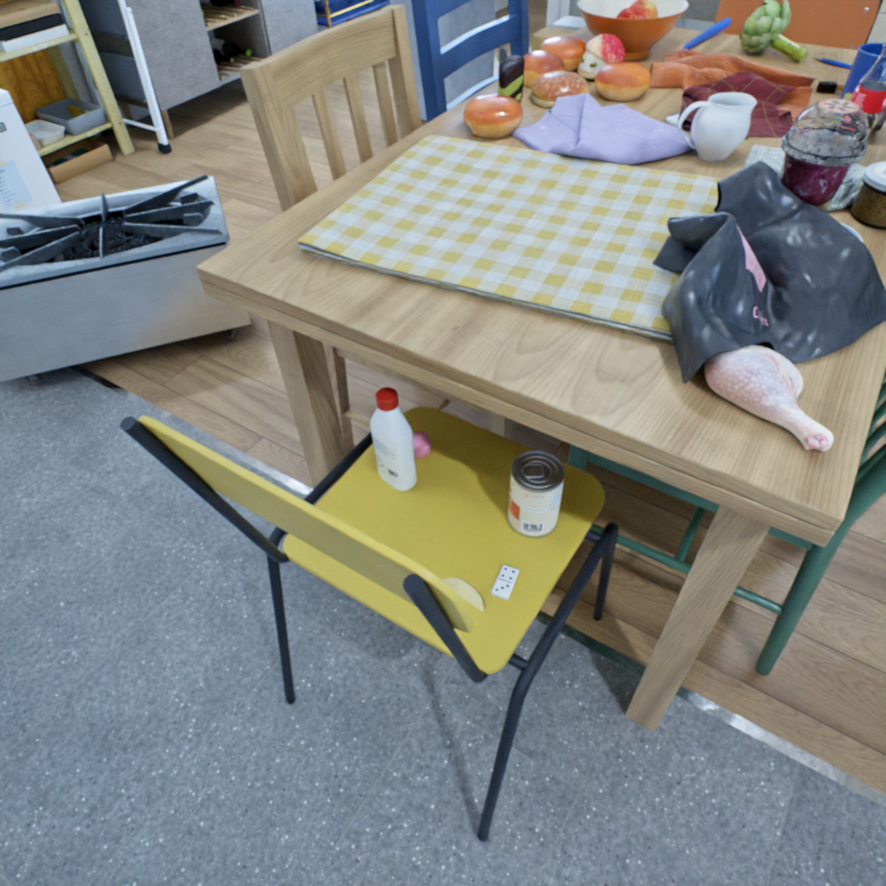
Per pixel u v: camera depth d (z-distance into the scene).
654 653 1.006
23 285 1.668
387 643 1.310
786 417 0.641
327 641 1.317
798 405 0.679
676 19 1.382
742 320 0.736
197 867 1.053
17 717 1.232
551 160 1.074
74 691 1.263
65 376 1.931
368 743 1.177
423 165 1.074
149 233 1.798
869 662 1.248
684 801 1.095
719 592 0.830
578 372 0.728
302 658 1.294
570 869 1.033
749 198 0.844
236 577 1.429
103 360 1.978
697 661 1.262
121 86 2.939
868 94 0.996
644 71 1.262
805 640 1.284
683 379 0.701
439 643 0.828
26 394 1.880
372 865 1.046
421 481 1.016
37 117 2.943
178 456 0.675
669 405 0.686
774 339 0.752
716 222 0.749
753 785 1.108
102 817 1.108
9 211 2.286
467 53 1.422
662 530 1.476
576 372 0.728
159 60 2.899
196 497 1.591
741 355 0.664
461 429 1.092
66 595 1.412
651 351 0.749
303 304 0.838
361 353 0.823
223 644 1.320
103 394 1.869
